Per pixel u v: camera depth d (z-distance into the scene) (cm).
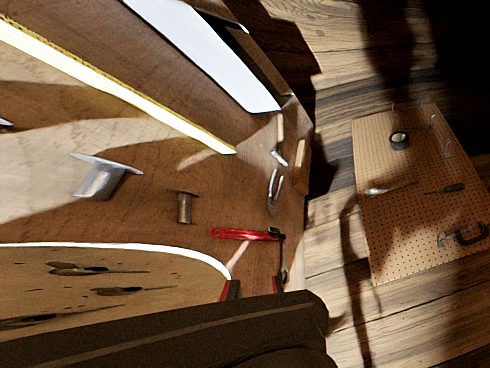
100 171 25.5
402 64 132.2
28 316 20.4
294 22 94.4
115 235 24.6
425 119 102.5
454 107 114.2
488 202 81.4
